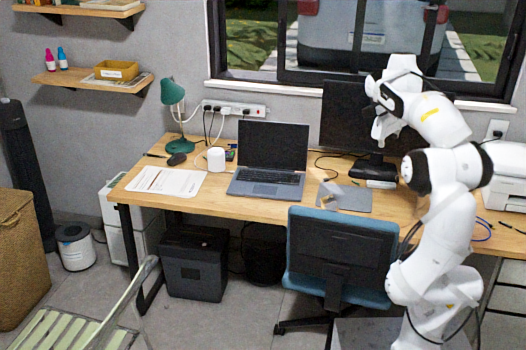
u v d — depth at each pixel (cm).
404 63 144.9
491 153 196.3
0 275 210.2
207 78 228.8
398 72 141.0
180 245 226.5
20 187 258.0
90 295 246.6
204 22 215.1
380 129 153.9
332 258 170.2
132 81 221.3
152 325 230.0
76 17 227.0
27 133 246.8
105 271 262.5
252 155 210.5
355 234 161.2
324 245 167.6
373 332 153.1
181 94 213.1
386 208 189.5
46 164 278.4
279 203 191.2
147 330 227.4
